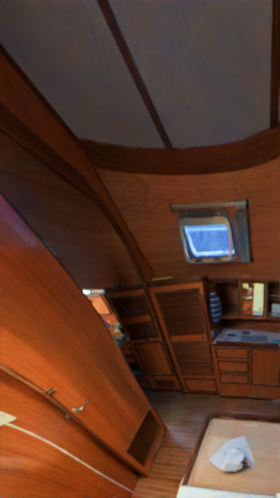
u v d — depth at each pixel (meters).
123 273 1.223
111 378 1.029
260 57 0.540
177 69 0.575
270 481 1.085
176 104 0.626
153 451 1.664
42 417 0.673
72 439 0.844
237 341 1.591
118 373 1.093
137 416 1.380
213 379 2.086
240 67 0.553
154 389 2.391
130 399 1.268
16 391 0.592
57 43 0.623
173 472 1.619
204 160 0.714
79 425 0.882
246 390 2.164
